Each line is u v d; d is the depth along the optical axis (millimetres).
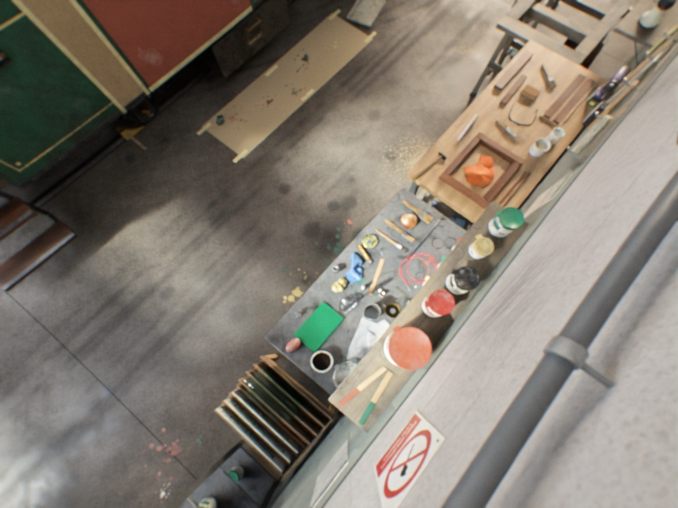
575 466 352
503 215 1335
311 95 3296
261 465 2315
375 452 969
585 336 388
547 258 910
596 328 392
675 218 430
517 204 2001
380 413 1245
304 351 1772
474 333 987
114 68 2265
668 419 308
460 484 359
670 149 758
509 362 650
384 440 979
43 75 2023
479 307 1158
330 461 1401
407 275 1884
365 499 775
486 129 2146
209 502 1846
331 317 1807
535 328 661
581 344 386
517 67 2254
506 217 1332
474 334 980
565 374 378
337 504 925
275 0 2941
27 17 1831
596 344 464
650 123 1037
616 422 349
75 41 2026
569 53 2428
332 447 1617
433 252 1920
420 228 1961
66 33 1975
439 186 2037
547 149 2040
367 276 1883
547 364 387
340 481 1063
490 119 2169
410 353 1154
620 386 377
